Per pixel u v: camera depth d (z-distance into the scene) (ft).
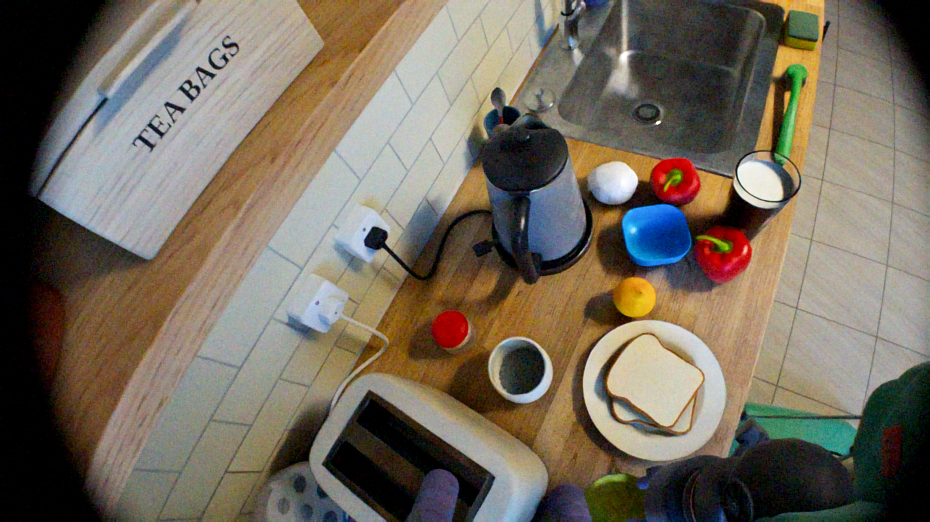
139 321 0.626
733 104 3.135
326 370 2.151
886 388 1.638
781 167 1.796
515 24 2.648
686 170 2.128
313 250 1.800
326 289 1.801
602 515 1.589
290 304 1.774
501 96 2.471
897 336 4.164
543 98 2.824
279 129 0.740
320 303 1.796
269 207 0.721
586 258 2.291
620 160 2.510
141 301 0.644
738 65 3.216
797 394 4.232
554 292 2.250
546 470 1.833
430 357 2.256
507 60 2.722
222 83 0.673
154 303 0.634
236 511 1.844
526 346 2.080
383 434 1.615
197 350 0.676
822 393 4.165
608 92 3.484
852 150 5.233
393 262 2.364
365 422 1.617
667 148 2.461
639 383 1.851
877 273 4.511
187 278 0.637
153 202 0.644
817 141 5.418
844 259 4.685
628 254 2.148
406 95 1.987
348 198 1.883
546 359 1.864
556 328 2.163
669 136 3.158
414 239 2.474
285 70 0.769
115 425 0.568
